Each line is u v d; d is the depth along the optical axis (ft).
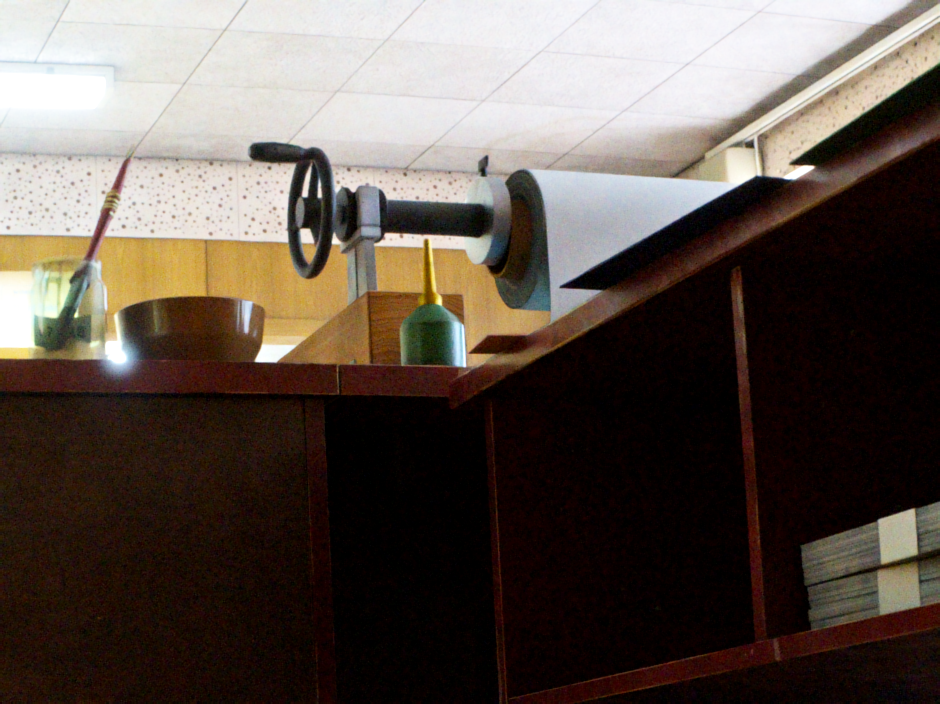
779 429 5.442
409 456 7.723
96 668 6.784
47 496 6.777
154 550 6.867
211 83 24.343
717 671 5.610
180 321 6.975
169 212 26.872
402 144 26.870
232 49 23.326
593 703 6.470
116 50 23.146
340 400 7.119
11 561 6.728
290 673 6.969
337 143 26.711
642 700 6.444
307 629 6.997
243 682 6.921
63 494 6.793
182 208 26.926
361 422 7.489
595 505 7.014
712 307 5.869
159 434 6.899
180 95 24.675
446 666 7.706
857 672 5.787
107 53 23.217
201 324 6.982
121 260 26.686
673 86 25.102
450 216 8.100
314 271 7.935
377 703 7.620
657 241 5.536
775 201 5.108
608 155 27.612
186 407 6.931
